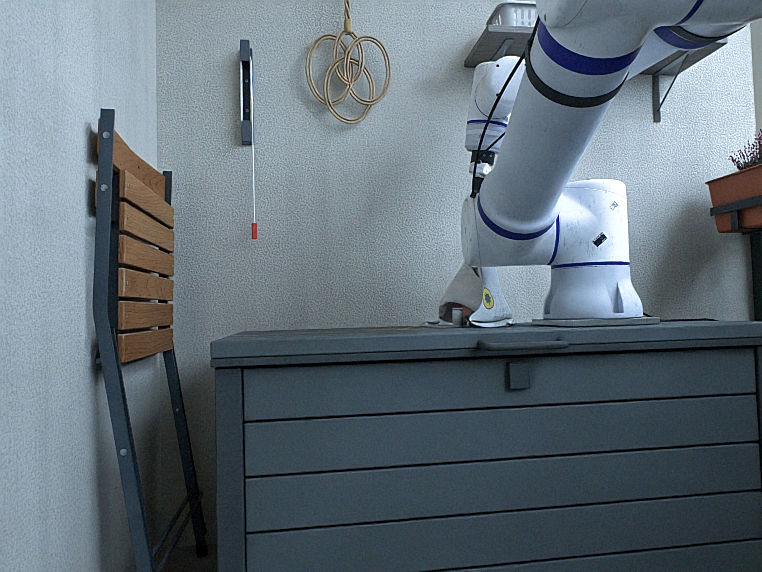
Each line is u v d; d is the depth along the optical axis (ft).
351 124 4.814
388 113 4.867
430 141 4.913
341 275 4.744
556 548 3.210
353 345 3.028
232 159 4.650
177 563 4.155
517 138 2.717
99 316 2.993
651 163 5.224
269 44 4.738
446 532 3.118
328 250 4.736
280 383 3.019
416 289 4.835
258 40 4.726
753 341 3.391
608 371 3.305
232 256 4.616
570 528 3.228
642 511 3.299
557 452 3.236
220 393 2.951
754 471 3.420
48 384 2.536
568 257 3.624
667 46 2.353
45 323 2.519
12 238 2.247
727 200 4.847
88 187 3.066
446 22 4.983
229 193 4.634
